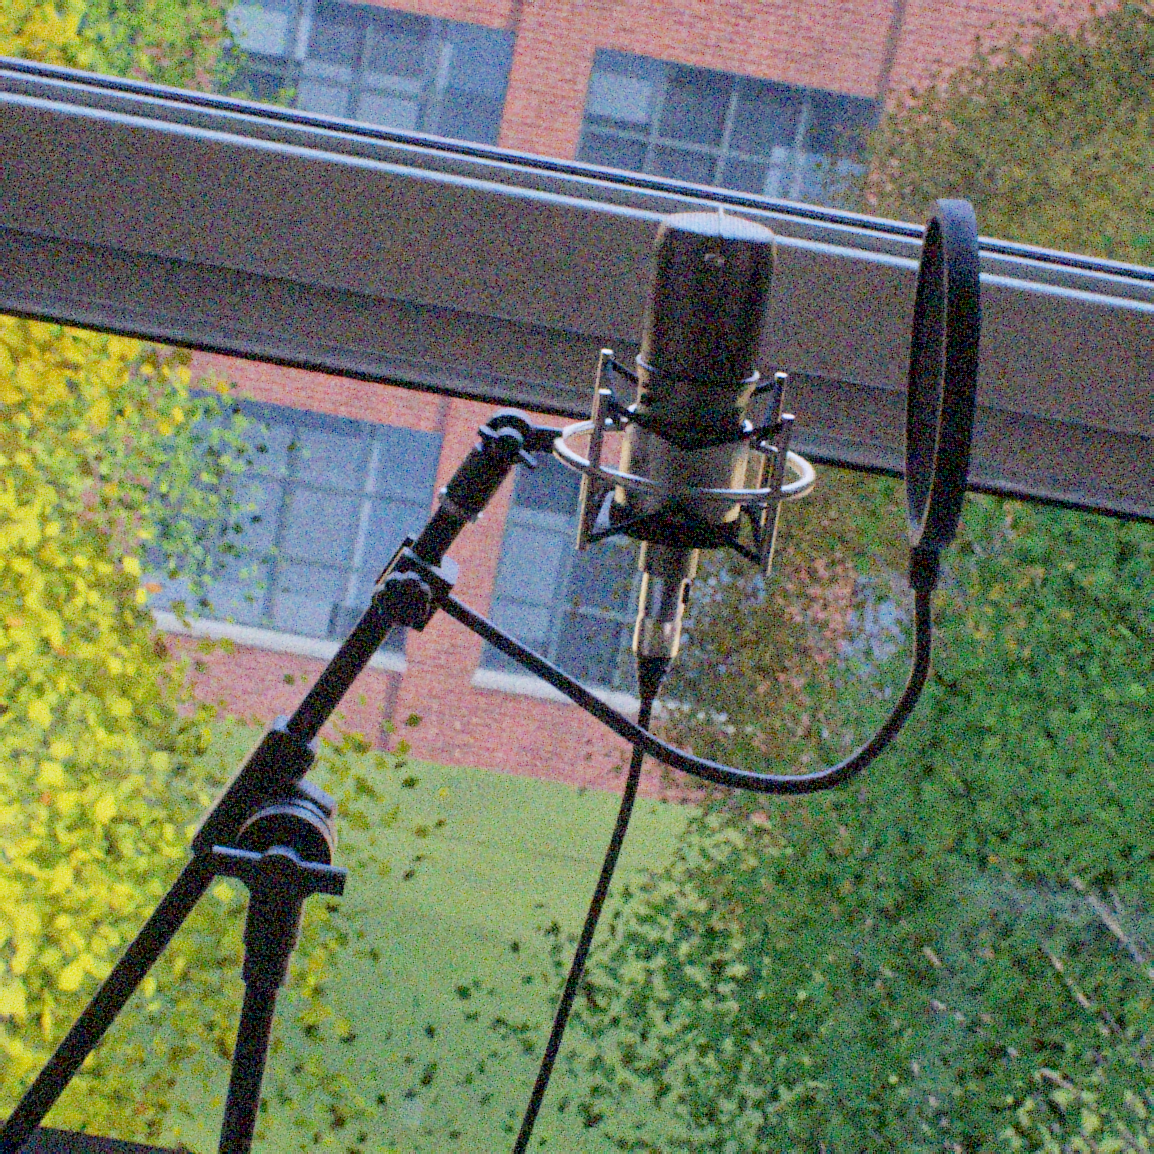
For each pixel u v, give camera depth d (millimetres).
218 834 1491
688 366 1411
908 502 1482
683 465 1422
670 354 1413
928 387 1449
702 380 1411
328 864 1461
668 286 1407
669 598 1459
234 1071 1500
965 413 1366
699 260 1398
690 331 1406
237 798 1485
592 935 1516
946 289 1372
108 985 1521
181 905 1507
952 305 1367
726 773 1455
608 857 1504
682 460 1421
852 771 1468
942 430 1369
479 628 1460
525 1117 1545
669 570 1452
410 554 1448
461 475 1446
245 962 1484
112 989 1520
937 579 1458
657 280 1416
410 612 1429
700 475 1424
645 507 1432
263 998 1487
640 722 1483
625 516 1438
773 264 1414
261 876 1439
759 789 1459
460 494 1446
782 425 1401
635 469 1433
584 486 1493
